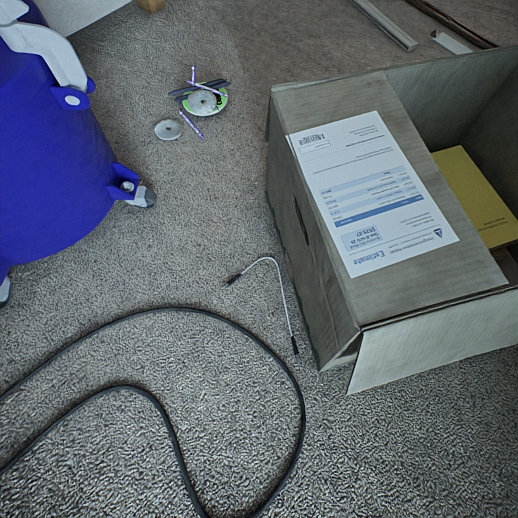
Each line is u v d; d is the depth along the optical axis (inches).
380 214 19.50
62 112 22.13
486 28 48.58
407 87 27.03
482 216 30.44
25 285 28.69
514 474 25.71
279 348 27.74
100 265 29.74
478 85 29.36
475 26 48.65
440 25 48.31
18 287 28.60
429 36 47.11
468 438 26.21
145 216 32.06
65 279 29.05
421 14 49.15
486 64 27.53
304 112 22.79
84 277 29.21
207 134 36.93
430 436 26.01
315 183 20.29
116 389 25.63
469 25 48.68
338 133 22.01
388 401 26.71
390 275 17.99
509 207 31.86
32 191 22.64
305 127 22.22
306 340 28.16
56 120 21.78
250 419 25.52
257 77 41.38
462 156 33.35
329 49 44.60
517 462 26.00
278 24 46.05
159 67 40.81
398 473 24.94
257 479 24.15
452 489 24.94
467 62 26.72
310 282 23.78
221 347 27.47
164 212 32.38
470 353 22.61
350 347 20.14
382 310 17.18
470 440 26.17
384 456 25.24
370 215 19.45
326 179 20.44
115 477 23.88
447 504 24.61
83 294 28.60
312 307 24.64
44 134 21.30
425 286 17.80
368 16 47.80
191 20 45.00
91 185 26.49
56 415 25.10
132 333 27.51
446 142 35.22
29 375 25.79
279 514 23.57
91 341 27.11
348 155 21.26
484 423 26.72
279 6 47.74
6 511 23.43
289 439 25.18
